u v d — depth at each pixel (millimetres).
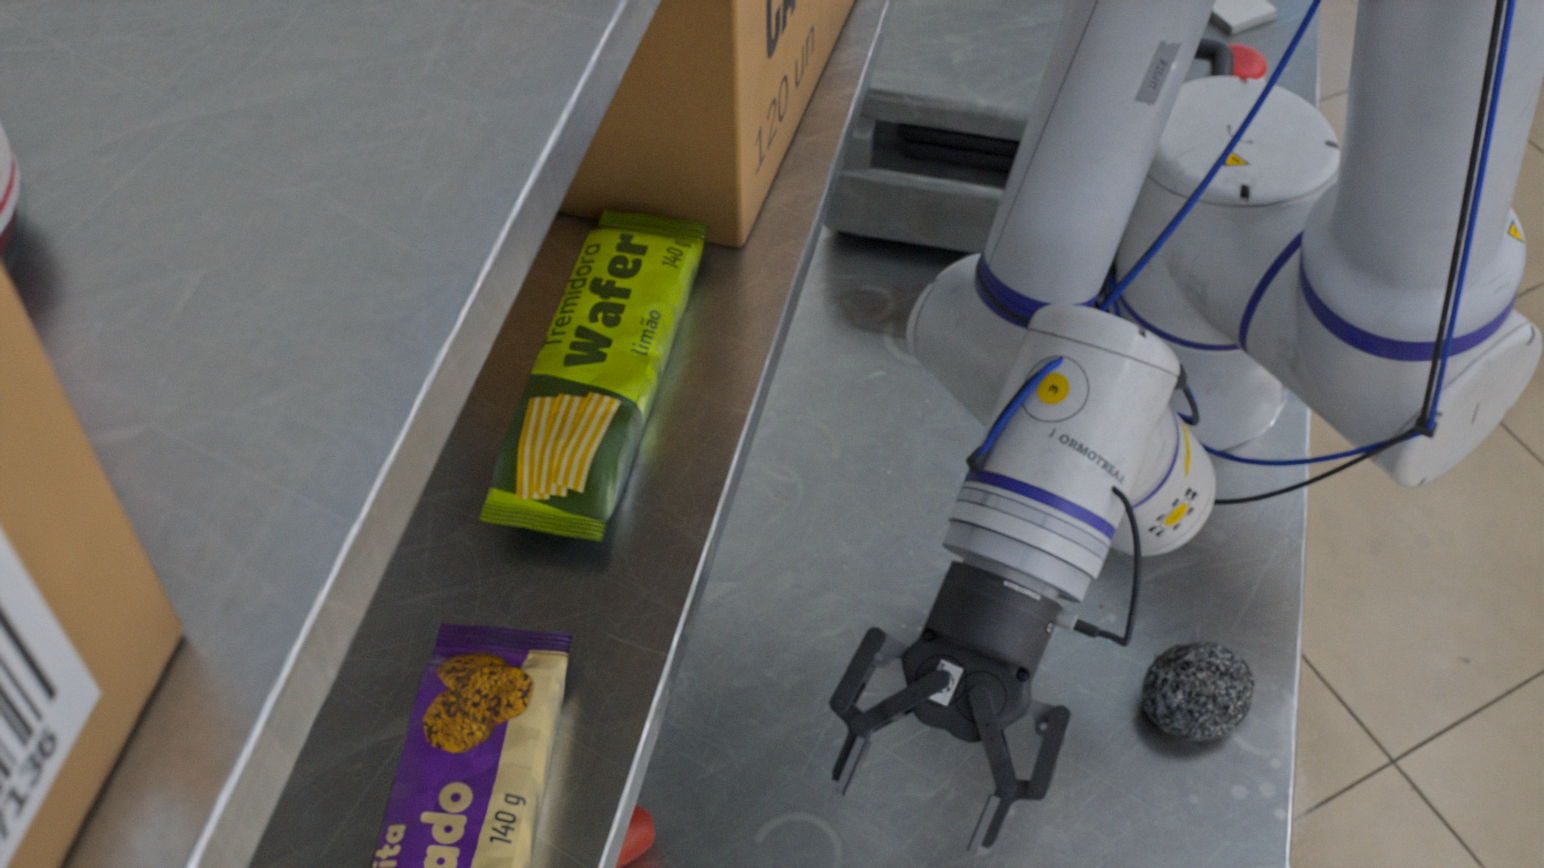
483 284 364
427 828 581
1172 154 1266
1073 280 1093
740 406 749
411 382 343
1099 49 981
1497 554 2473
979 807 1222
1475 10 869
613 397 713
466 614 676
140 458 330
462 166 387
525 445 696
